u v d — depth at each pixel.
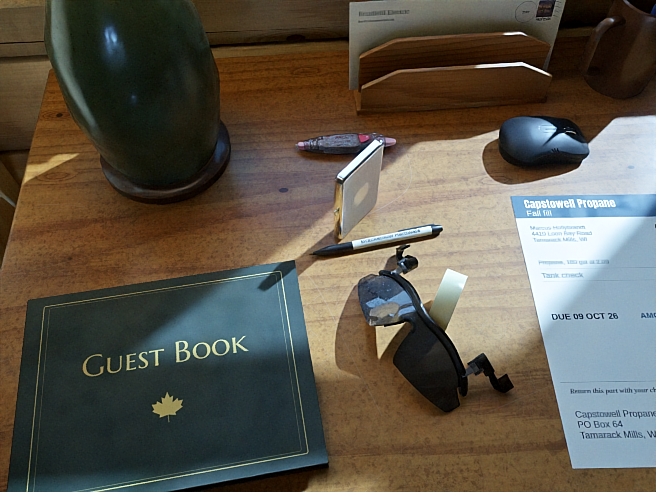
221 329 0.523
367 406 0.506
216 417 0.481
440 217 0.612
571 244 0.593
